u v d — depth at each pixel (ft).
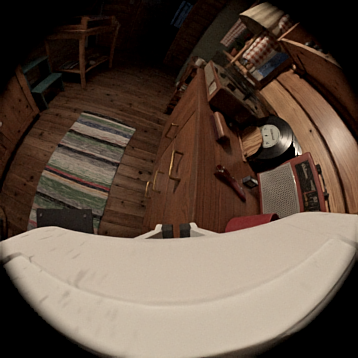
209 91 1.123
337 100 0.467
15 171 1.293
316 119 0.836
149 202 2.079
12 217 1.009
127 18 2.633
